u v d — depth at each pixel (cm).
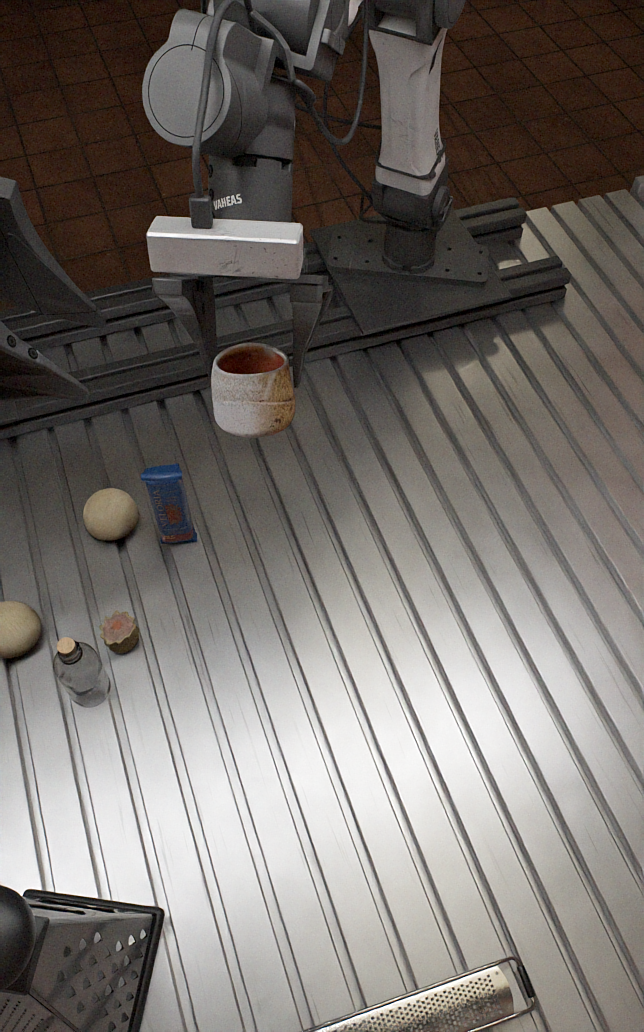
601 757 79.4
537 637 85.9
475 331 108.8
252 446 98.5
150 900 72.1
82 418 99.8
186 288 57.1
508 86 270.7
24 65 272.3
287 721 80.8
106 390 97.5
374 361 106.4
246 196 56.0
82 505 93.5
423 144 87.7
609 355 107.0
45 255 60.7
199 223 50.3
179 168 245.3
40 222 231.5
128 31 284.3
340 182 243.1
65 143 250.7
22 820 75.5
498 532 92.6
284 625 86.6
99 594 87.7
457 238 111.4
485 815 76.4
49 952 54.4
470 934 71.2
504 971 69.7
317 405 103.3
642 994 70.1
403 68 79.2
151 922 69.6
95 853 75.2
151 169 244.8
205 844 75.8
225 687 82.5
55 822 75.4
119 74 270.5
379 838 75.2
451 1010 66.7
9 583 88.2
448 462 97.5
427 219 96.7
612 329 109.4
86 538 91.2
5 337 55.5
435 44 76.3
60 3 293.2
